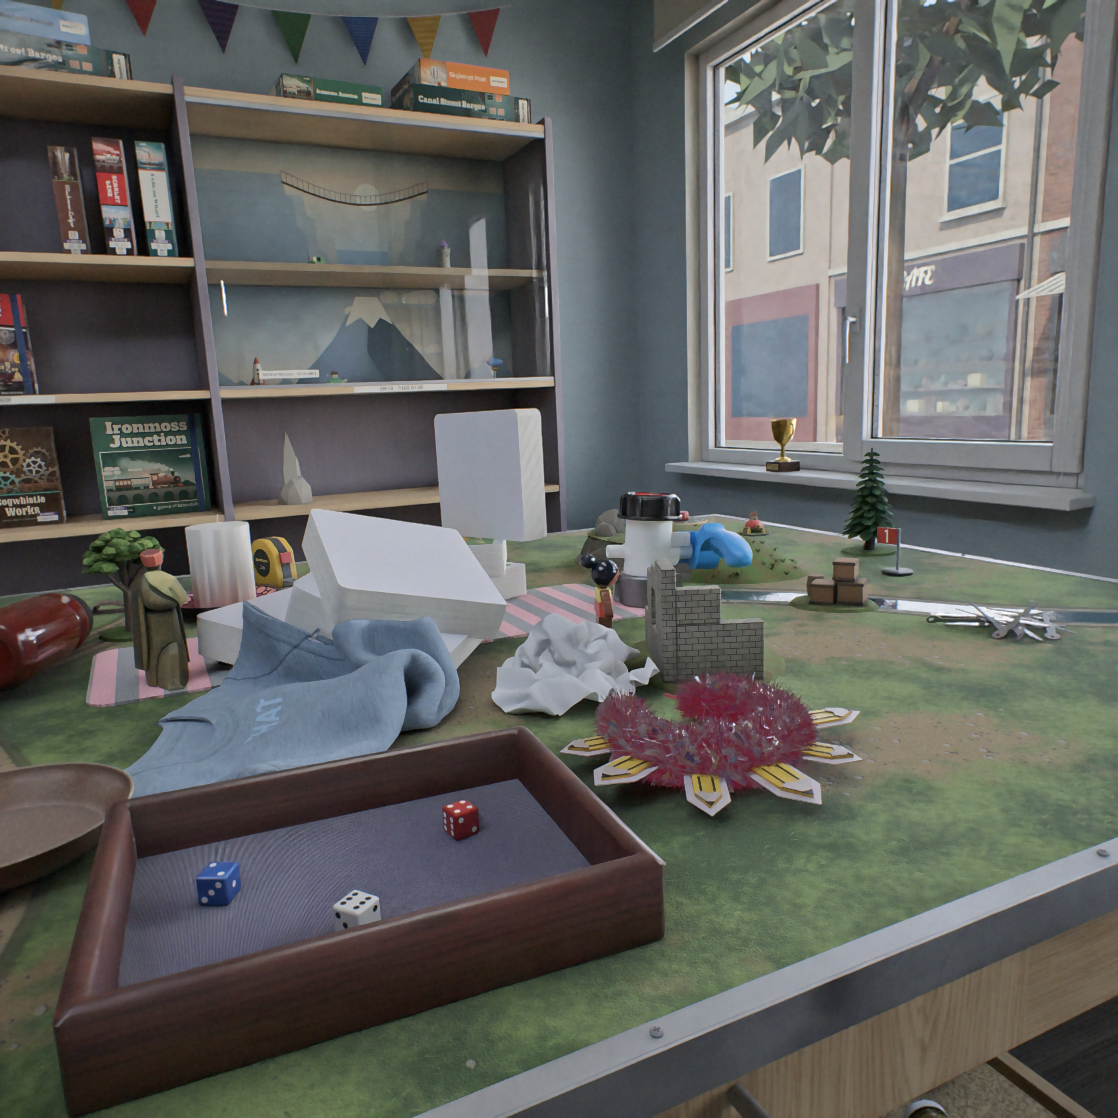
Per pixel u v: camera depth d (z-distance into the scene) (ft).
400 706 2.131
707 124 9.802
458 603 2.560
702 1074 1.137
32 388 7.930
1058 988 1.825
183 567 9.294
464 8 9.731
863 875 1.480
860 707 2.252
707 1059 1.137
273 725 2.184
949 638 2.826
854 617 3.131
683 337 10.376
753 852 1.567
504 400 10.592
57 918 1.462
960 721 2.133
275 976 1.105
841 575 3.253
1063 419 6.385
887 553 4.239
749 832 1.639
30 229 8.262
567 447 11.113
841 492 8.331
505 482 3.459
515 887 1.240
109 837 1.444
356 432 9.872
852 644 2.805
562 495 9.846
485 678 2.619
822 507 8.588
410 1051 1.124
